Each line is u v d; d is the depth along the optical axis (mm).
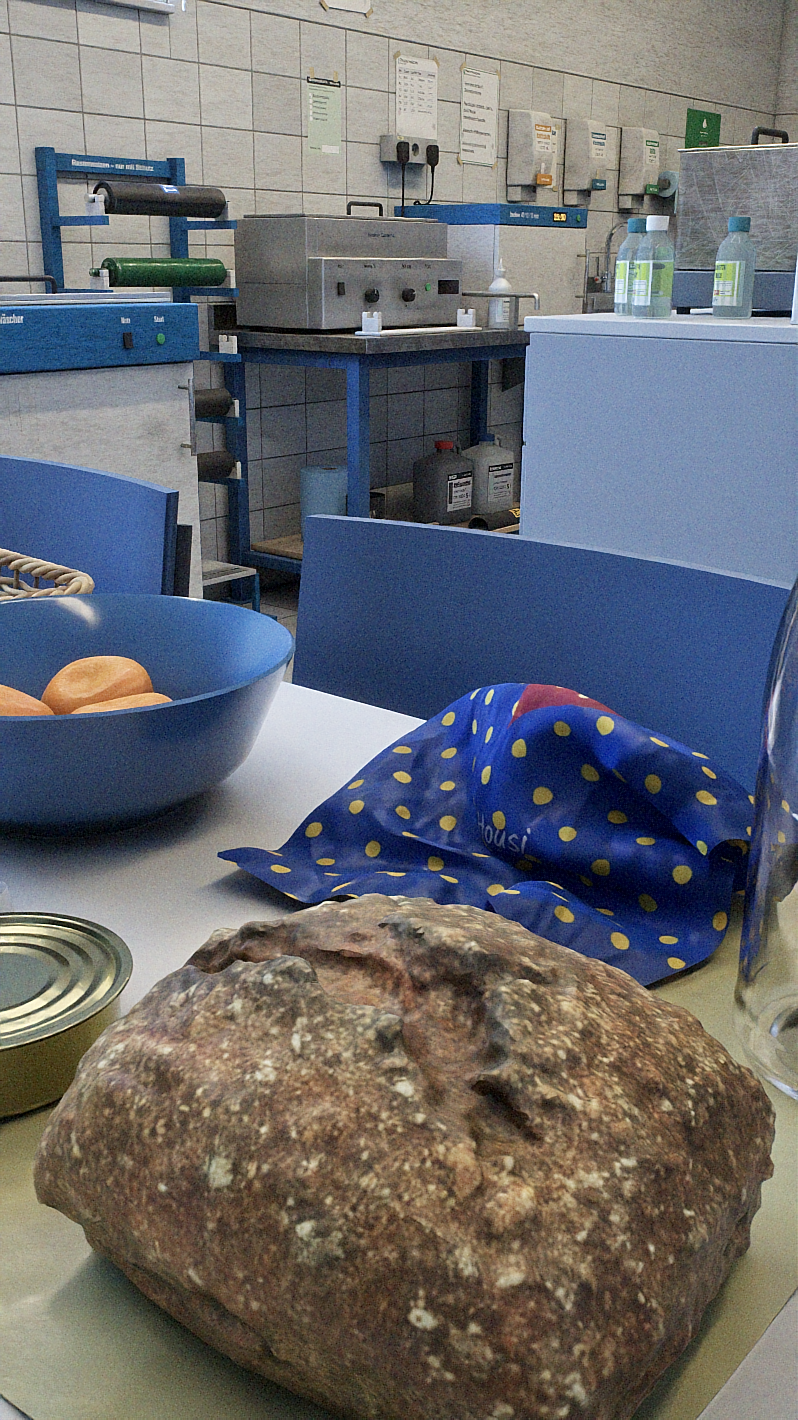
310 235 3551
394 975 319
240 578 4029
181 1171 291
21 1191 370
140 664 714
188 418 2972
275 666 593
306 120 3934
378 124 4170
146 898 543
